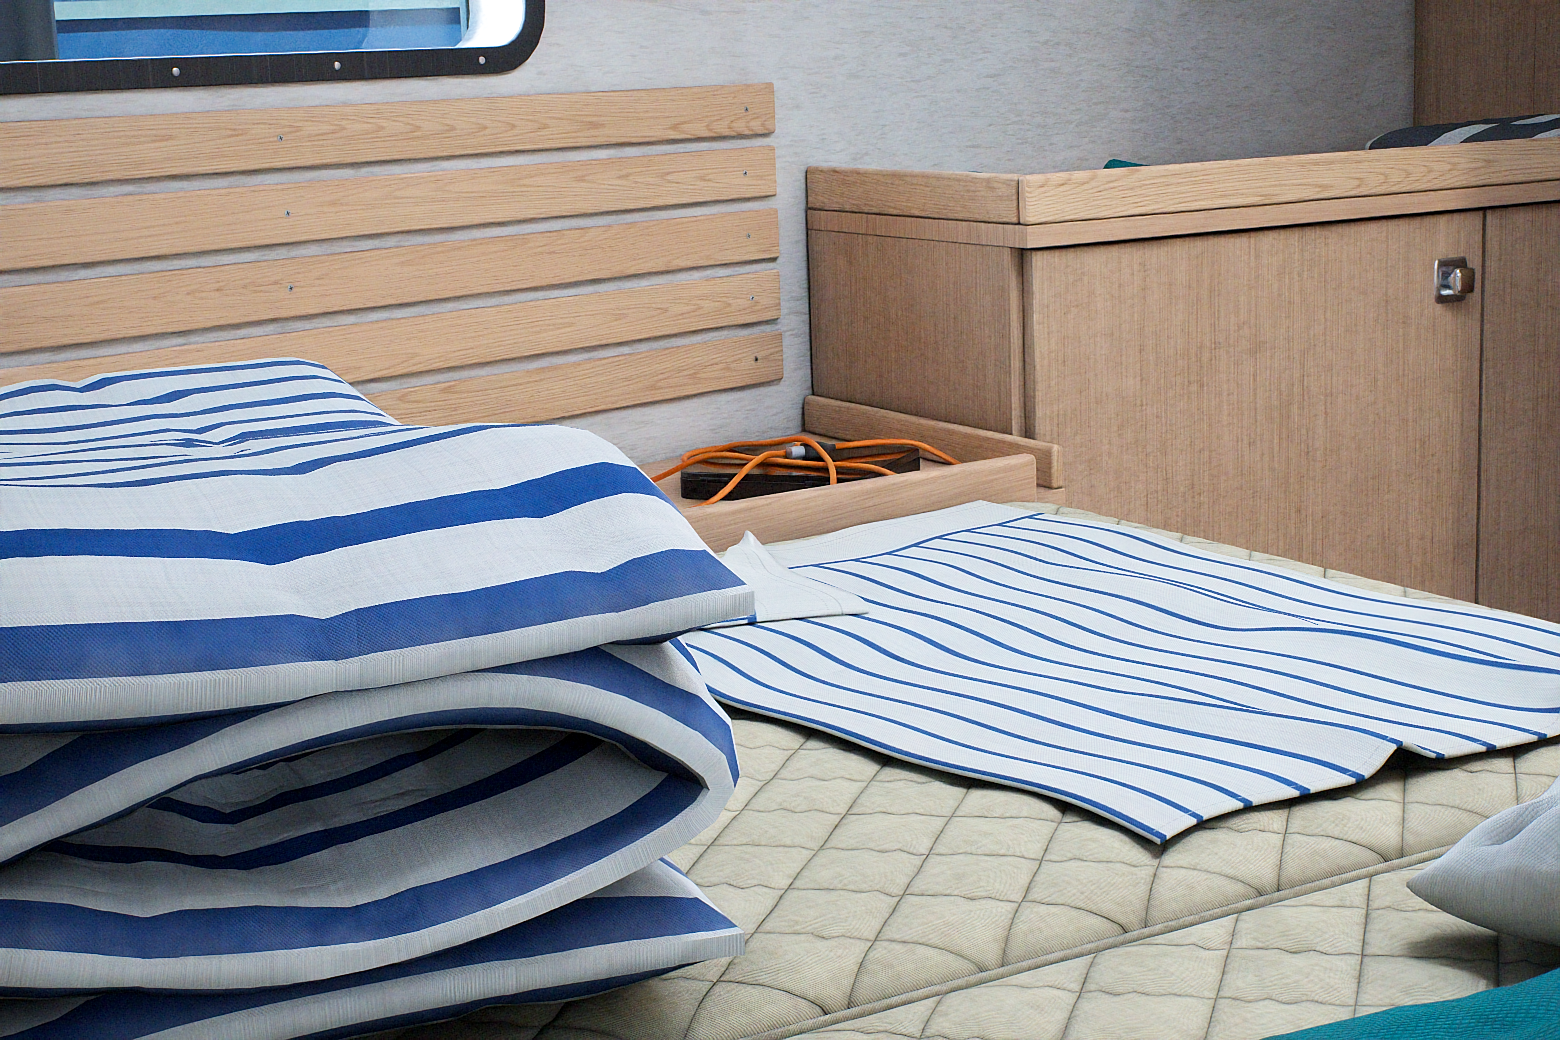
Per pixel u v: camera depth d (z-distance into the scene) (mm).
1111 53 2471
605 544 821
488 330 1921
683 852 1024
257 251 1768
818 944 914
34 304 1638
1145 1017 834
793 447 1910
